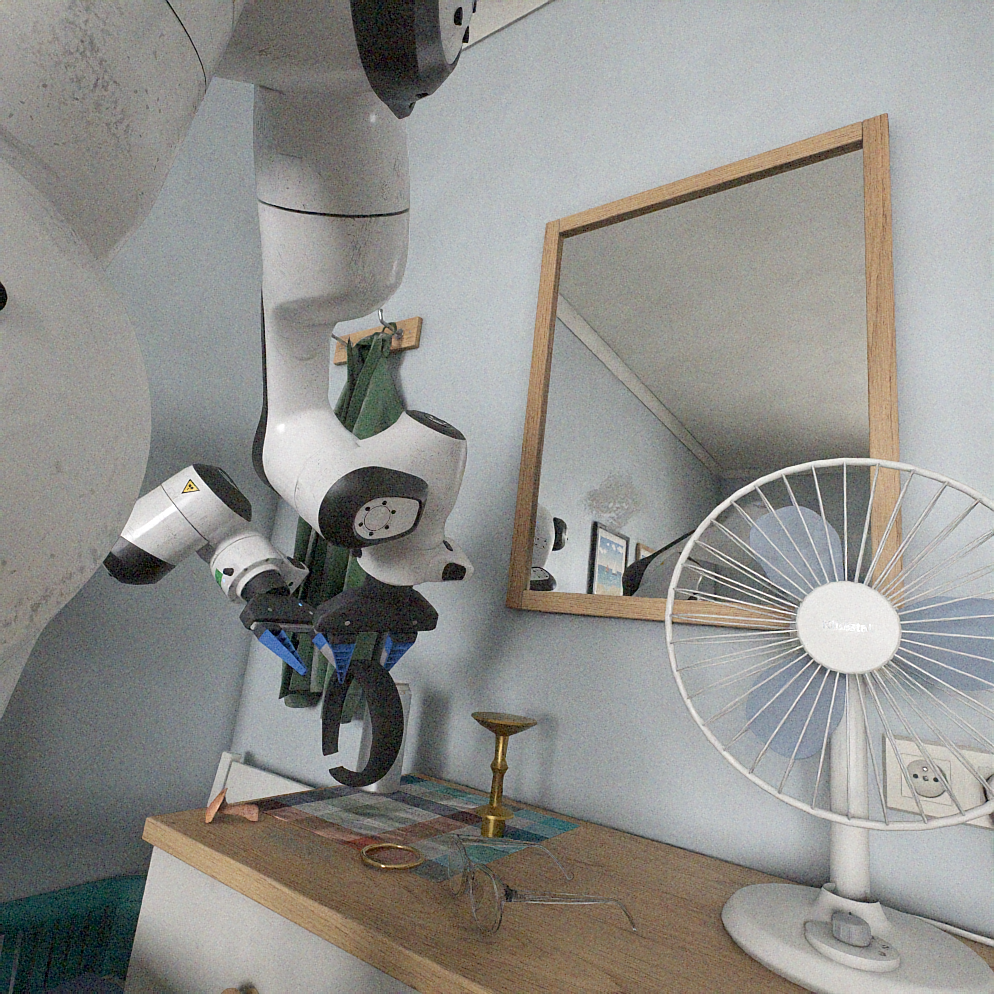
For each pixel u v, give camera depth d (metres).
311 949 0.537
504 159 1.350
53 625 1.108
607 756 0.911
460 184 1.412
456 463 0.631
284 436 0.607
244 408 1.437
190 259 1.341
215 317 1.385
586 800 0.912
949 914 0.666
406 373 1.359
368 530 0.576
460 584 1.137
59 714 1.111
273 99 0.372
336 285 0.446
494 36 1.474
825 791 0.753
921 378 0.803
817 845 0.745
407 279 1.435
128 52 0.174
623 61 1.225
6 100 0.162
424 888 0.593
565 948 0.507
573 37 1.321
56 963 1.041
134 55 0.176
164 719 1.264
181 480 0.795
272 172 0.411
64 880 1.109
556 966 0.477
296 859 0.627
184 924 0.634
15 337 0.087
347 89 0.337
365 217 0.426
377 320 1.460
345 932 0.512
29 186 0.103
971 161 0.832
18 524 0.090
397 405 1.278
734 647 0.850
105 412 0.102
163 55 0.187
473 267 1.322
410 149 1.552
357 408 1.263
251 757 1.338
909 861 0.694
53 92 0.165
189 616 1.314
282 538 1.461
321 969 0.526
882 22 0.948
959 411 0.771
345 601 0.690
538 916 0.560
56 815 1.102
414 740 1.110
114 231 0.208
